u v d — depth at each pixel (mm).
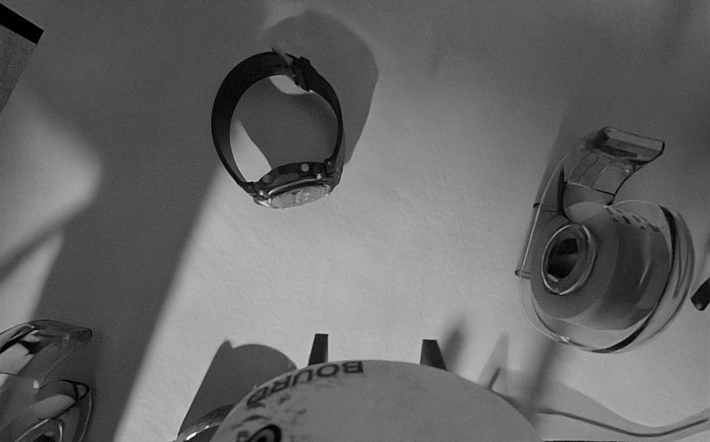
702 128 181
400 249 186
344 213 188
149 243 192
